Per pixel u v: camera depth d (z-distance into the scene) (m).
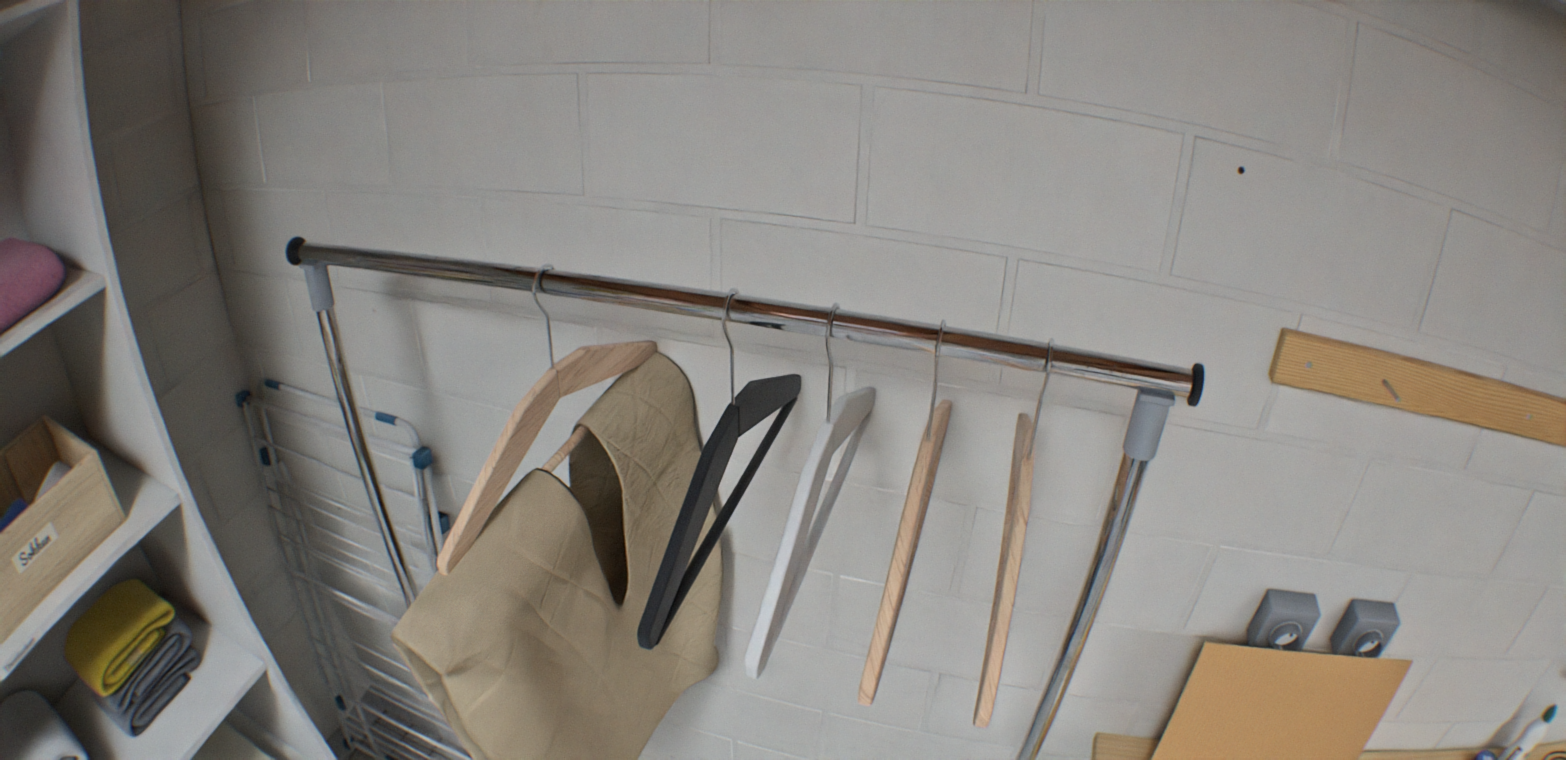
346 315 1.174
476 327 1.093
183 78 1.042
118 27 0.852
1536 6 0.469
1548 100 0.513
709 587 1.094
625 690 0.970
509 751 0.740
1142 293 0.800
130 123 0.949
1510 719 0.883
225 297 1.277
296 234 1.127
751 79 0.814
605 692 0.918
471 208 0.997
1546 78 0.502
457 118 0.936
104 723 0.841
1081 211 0.780
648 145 0.884
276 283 1.199
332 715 1.688
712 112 0.844
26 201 0.729
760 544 1.129
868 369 0.945
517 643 0.711
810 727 1.315
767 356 0.975
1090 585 0.712
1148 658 1.033
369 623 1.665
